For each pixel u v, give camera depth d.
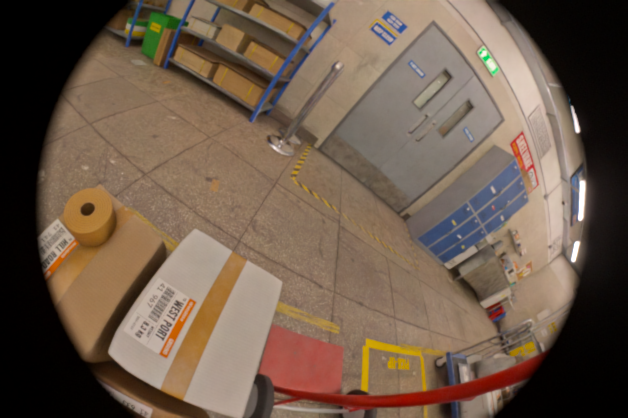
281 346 0.636
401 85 1.711
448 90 1.605
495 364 0.876
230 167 1.138
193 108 1.273
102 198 0.265
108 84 0.760
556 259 2.610
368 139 2.158
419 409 0.679
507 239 2.638
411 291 1.537
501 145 1.767
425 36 1.312
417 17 1.197
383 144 2.161
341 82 1.810
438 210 2.253
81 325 0.144
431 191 2.405
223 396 0.229
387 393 0.696
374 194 2.567
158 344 0.226
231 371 0.276
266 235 0.985
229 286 0.403
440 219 2.144
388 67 1.615
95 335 0.157
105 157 0.578
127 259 0.290
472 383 0.125
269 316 0.415
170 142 0.925
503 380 0.094
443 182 2.289
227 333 0.328
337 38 1.517
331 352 0.733
